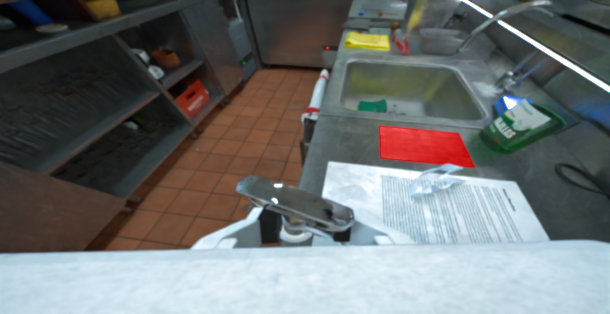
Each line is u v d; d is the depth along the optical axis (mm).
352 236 90
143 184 1244
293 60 2193
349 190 319
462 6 917
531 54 460
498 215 294
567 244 56
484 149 389
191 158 1396
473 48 753
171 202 1162
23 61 605
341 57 687
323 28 1845
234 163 1373
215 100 1650
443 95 697
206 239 68
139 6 990
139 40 1323
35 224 702
